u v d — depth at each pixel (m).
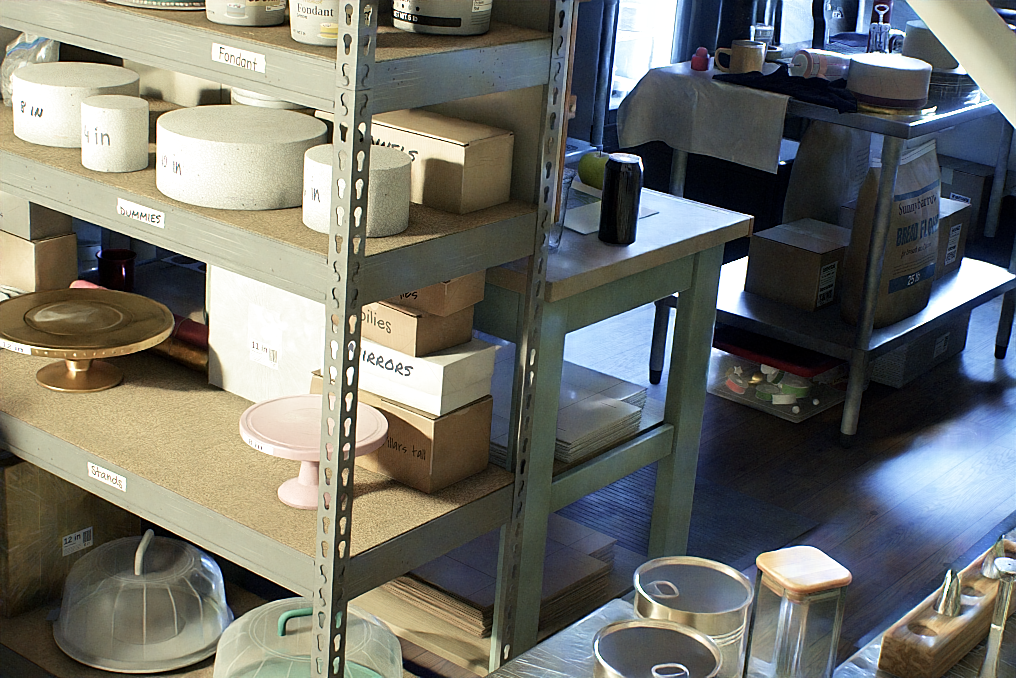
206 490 2.625
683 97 4.454
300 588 2.474
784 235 4.736
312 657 2.490
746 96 4.338
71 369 2.994
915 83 4.178
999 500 4.239
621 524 3.933
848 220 4.975
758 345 4.699
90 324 2.951
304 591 2.470
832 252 4.632
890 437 4.579
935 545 3.966
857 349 4.375
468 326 2.704
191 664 2.980
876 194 4.426
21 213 3.257
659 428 3.202
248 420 2.583
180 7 2.466
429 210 2.540
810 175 5.016
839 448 4.478
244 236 2.379
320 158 2.381
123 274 3.645
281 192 2.476
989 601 1.631
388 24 2.486
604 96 6.452
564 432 3.039
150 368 3.088
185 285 3.779
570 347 5.059
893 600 3.690
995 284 5.035
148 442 2.779
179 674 2.971
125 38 2.445
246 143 2.431
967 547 3.969
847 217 4.974
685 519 3.342
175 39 2.379
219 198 2.456
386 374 2.678
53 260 3.305
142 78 3.147
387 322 2.653
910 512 4.130
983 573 1.687
